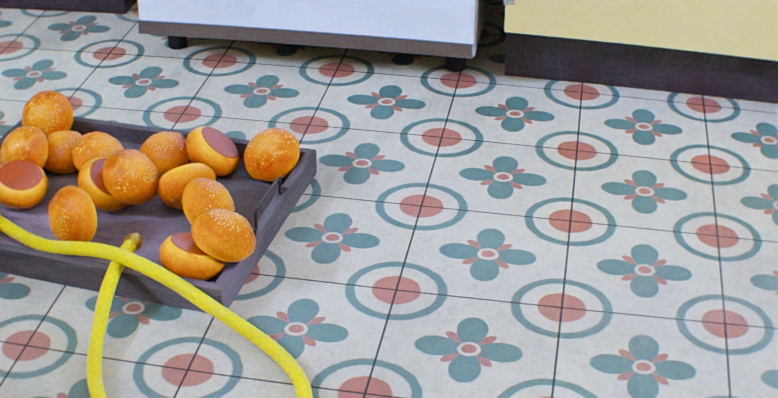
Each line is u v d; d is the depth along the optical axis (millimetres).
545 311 1475
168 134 1724
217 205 1551
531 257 1575
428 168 1770
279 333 1436
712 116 1923
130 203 1601
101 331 1395
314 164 1738
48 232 1593
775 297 1497
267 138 1688
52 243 1511
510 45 2008
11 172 1629
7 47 2143
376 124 1884
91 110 1925
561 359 1396
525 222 1647
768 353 1399
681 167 1779
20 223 1612
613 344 1419
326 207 1677
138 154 1613
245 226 1477
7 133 1779
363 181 1737
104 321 1407
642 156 1806
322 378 1366
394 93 1976
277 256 1574
